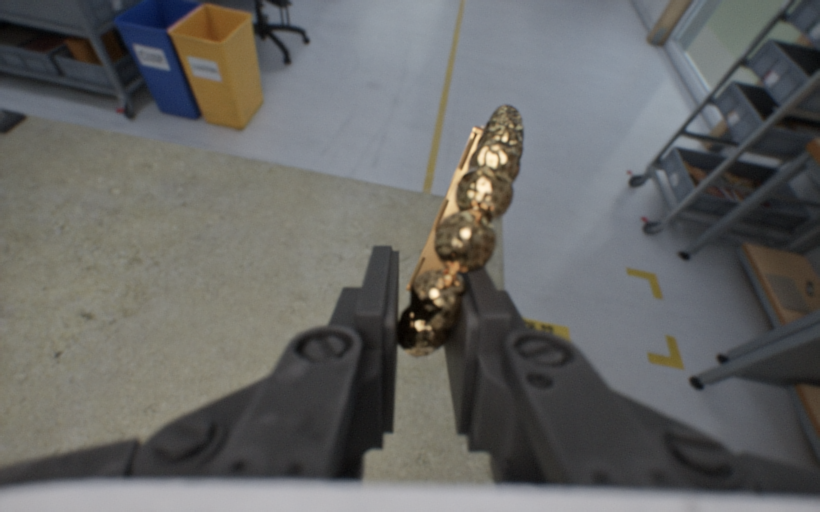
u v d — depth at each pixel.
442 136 2.376
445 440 0.502
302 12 3.187
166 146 0.770
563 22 3.819
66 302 0.549
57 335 0.519
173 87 1.996
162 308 0.562
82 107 2.105
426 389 0.540
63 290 0.559
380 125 2.362
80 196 0.666
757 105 1.816
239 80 1.992
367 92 2.571
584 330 1.647
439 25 3.386
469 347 0.068
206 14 1.986
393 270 0.086
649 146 2.618
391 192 0.774
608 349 1.606
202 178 0.730
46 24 1.746
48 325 0.526
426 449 0.492
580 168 2.360
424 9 3.562
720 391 1.554
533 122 2.612
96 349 0.515
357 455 0.064
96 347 0.516
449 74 2.868
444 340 0.085
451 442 0.501
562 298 1.736
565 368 0.055
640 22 4.113
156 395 0.490
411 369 0.554
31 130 0.748
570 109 2.785
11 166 0.687
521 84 2.920
